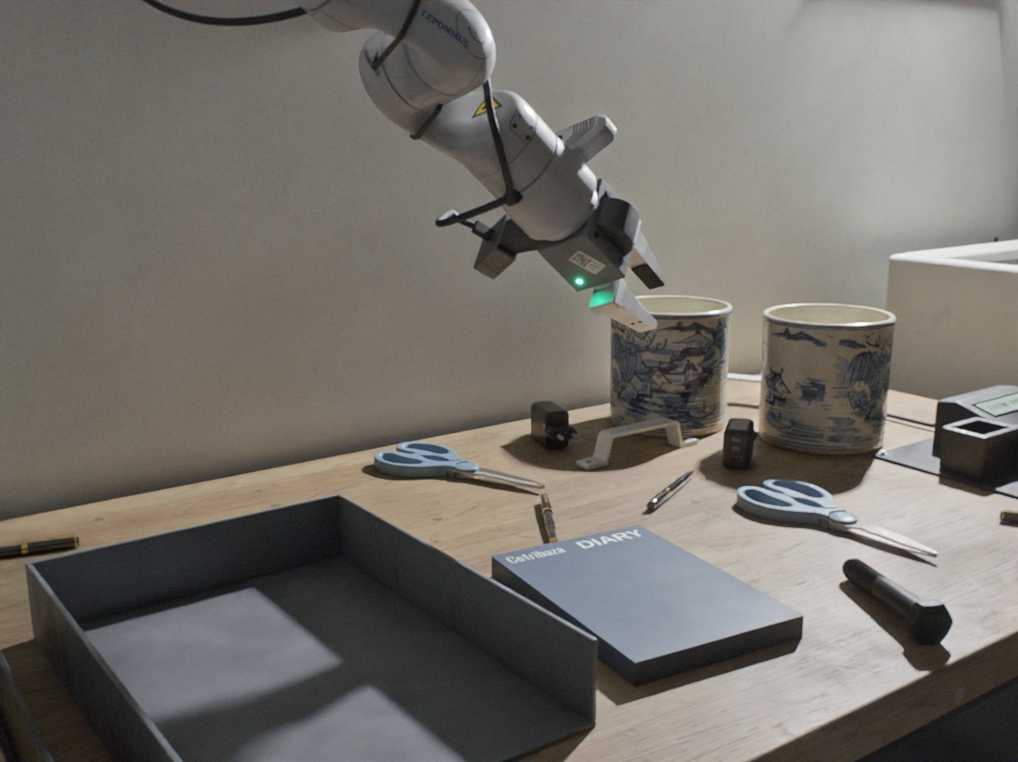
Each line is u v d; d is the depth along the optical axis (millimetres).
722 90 1497
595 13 1346
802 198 1636
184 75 1070
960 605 841
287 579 885
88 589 806
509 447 1262
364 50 802
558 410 1245
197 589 859
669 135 1456
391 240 1240
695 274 1535
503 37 1275
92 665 647
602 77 1371
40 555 948
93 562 805
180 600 847
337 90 1166
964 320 1584
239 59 1098
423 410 1310
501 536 987
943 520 1022
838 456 1222
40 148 1006
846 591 867
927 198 1819
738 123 1527
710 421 1301
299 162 1157
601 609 794
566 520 1026
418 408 1306
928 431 1320
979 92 1847
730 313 1298
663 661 728
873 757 791
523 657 722
